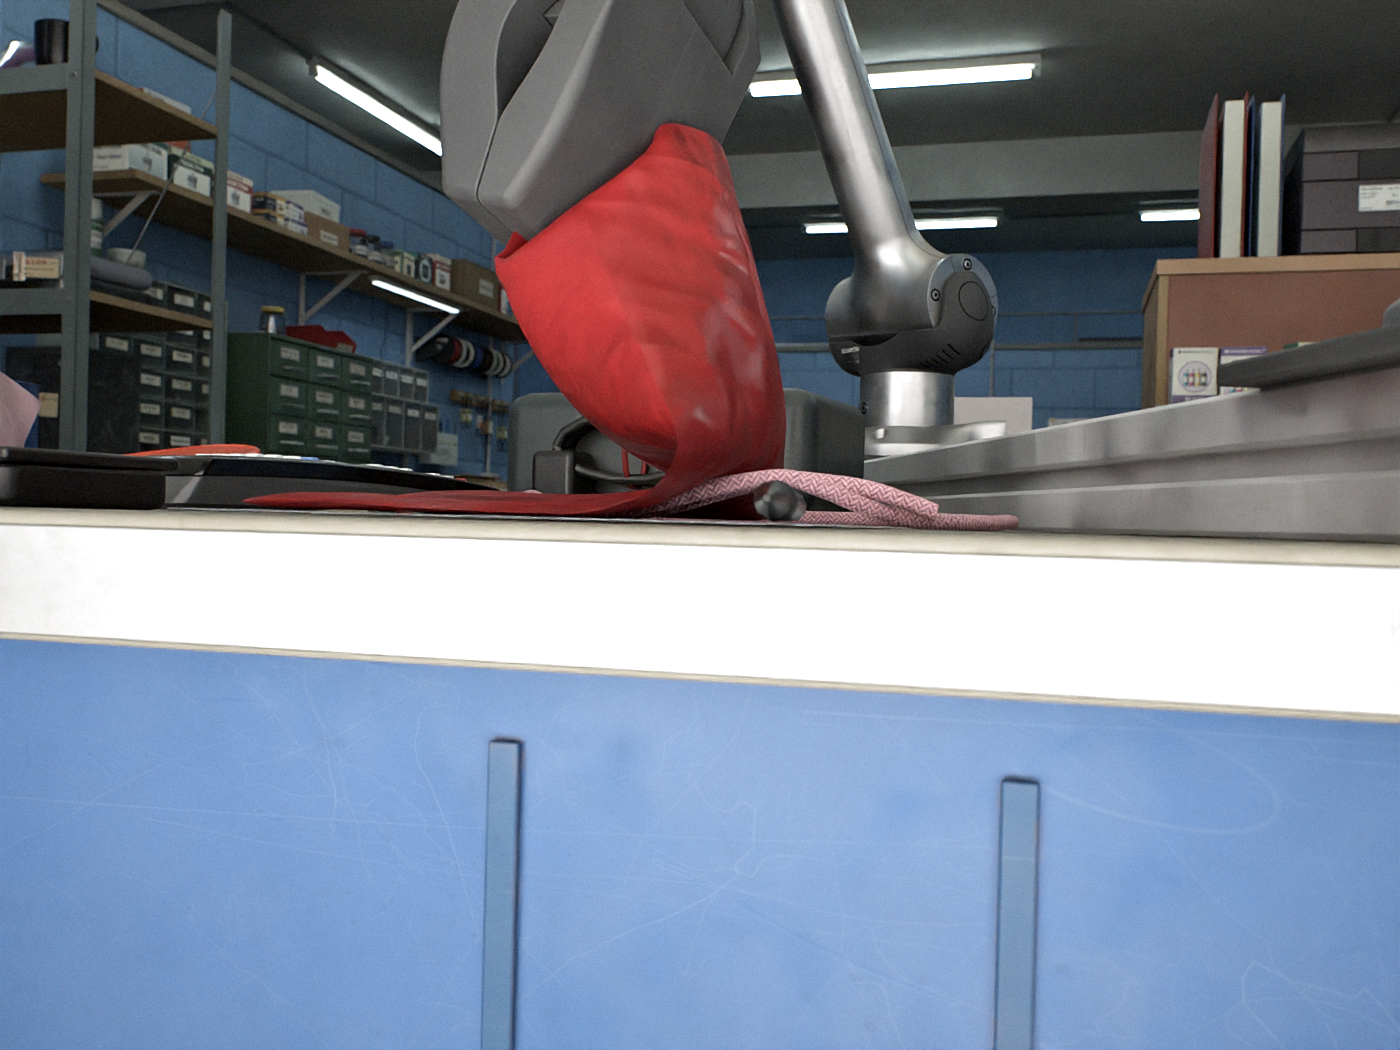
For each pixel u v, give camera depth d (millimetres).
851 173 849
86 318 2188
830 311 914
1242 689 232
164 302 2962
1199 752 263
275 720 322
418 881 311
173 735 330
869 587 250
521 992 304
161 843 331
